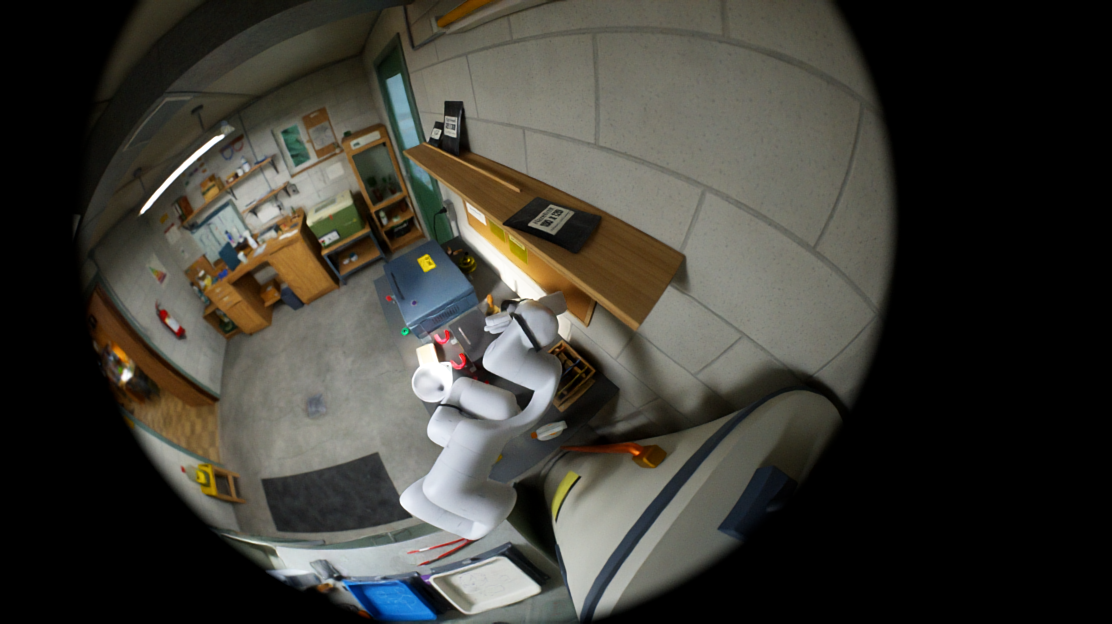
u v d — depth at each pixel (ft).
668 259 1.005
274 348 5.597
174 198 3.426
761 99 0.385
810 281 0.307
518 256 2.763
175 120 1.494
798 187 0.343
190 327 3.565
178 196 3.563
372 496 2.311
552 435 1.543
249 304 5.652
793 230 0.397
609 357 2.019
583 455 1.933
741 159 0.570
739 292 0.713
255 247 5.943
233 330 5.758
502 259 3.374
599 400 1.988
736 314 0.738
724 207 0.716
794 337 0.358
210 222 4.707
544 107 1.457
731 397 0.732
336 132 7.248
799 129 0.271
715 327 0.880
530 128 1.678
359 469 2.857
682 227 0.966
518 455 1.666
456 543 0.739
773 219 0.490
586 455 1.837
